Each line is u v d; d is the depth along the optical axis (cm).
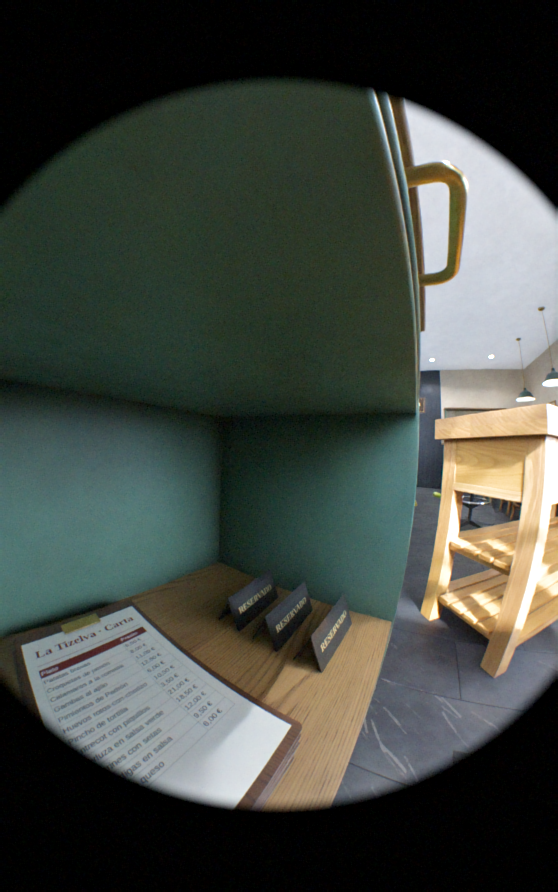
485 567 119.7
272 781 9.1
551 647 46.0
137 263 6.7
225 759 10.3
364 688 19.6
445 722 35.3
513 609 46.8
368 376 18.9
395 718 40.2
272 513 45.6
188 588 39.9
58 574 24.4
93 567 29.1
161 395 30.8
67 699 11.5
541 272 151.0
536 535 45.8
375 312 9.7
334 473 39.4
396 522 33.4
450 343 366.3
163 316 10.8
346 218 5.0
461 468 79.5
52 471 25.0
